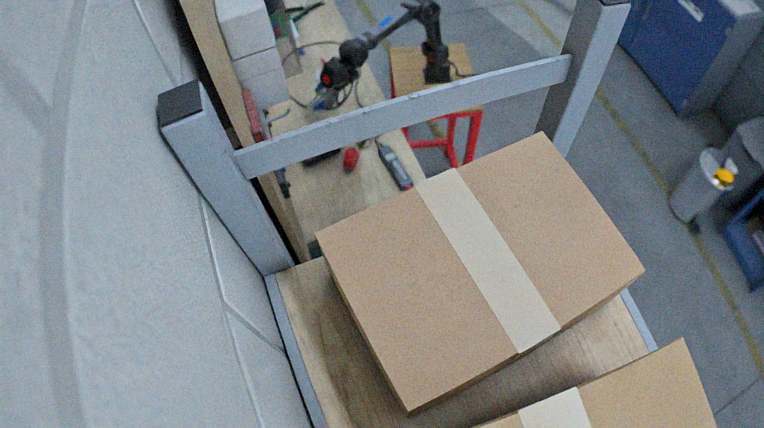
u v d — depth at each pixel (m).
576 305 0.439
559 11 3.179
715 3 1.995
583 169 2.544
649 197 2.464
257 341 0.422
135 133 0.267
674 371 0.329
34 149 0.136
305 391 0.518
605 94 2.803
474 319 0.435
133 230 0.221
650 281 2.242
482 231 0.474
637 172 2.538
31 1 0.141
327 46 1.805
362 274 0.456
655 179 2.518
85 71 0.200
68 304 0.135
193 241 0.334
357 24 3.084
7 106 0.119
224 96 0.574
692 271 2.259
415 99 0.427
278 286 0.577
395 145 1.580
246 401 0.310
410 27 3.062
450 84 0.431
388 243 0.470
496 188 0.497
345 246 0.469
